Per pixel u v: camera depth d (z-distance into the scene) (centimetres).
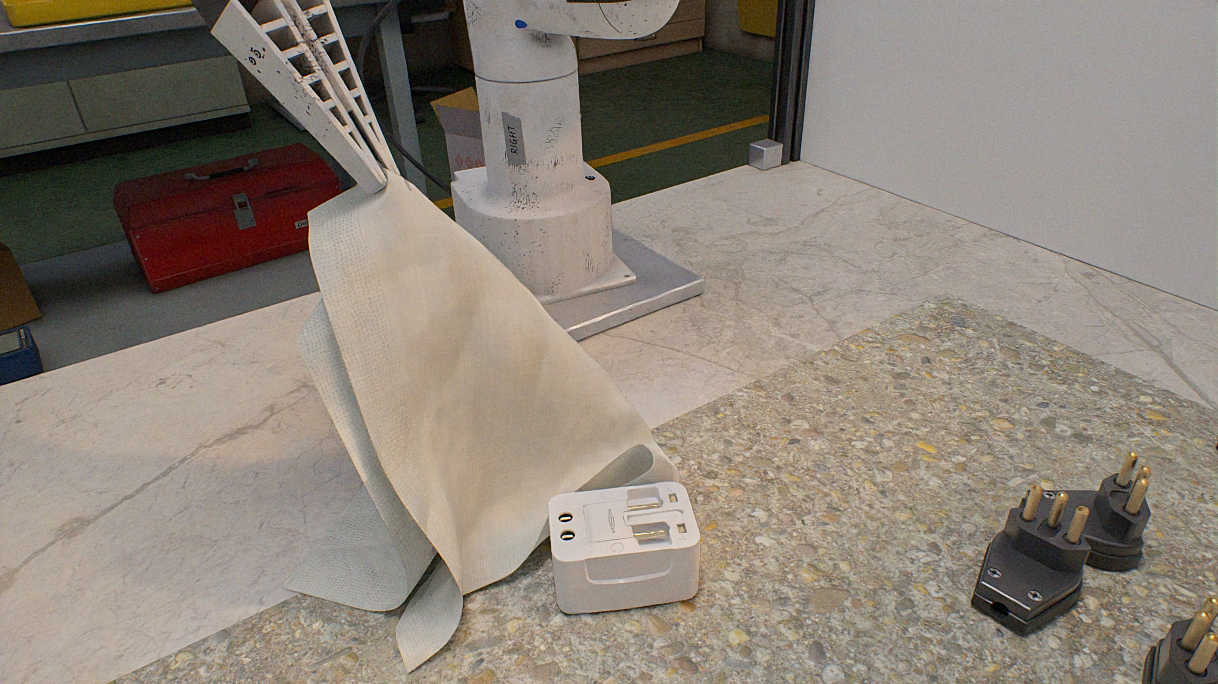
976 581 41.6
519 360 42.2
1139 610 39.7
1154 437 50.8
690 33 452.2
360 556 44.4
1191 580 41.1
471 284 38.9
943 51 76.2
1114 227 68.4
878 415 53.7
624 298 65.8
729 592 41.5
